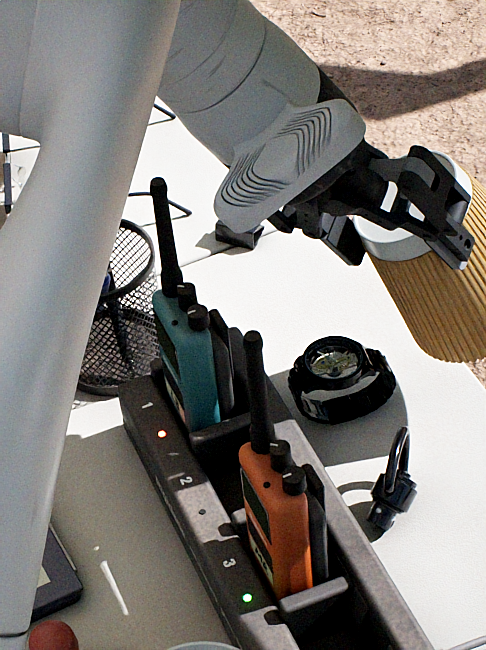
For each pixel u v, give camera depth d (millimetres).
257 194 850
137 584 1030
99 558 1048
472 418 1078
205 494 1011
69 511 1079
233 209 855
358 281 1183
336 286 1183
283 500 889
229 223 863
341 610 948
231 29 829
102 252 483
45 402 474
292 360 1140
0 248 476
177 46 821
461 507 1030
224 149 881
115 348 1172
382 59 2572
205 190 1279
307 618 942
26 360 465
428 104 2478
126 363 1123
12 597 477
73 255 468
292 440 1008
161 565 1037
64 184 464
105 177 470
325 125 834
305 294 1183
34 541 484
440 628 972
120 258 1151
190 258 1229
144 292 1164
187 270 1220
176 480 1022
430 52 2565
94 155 464
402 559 1010
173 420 1058
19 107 482
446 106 2468
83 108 462
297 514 894
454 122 2440
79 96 462
